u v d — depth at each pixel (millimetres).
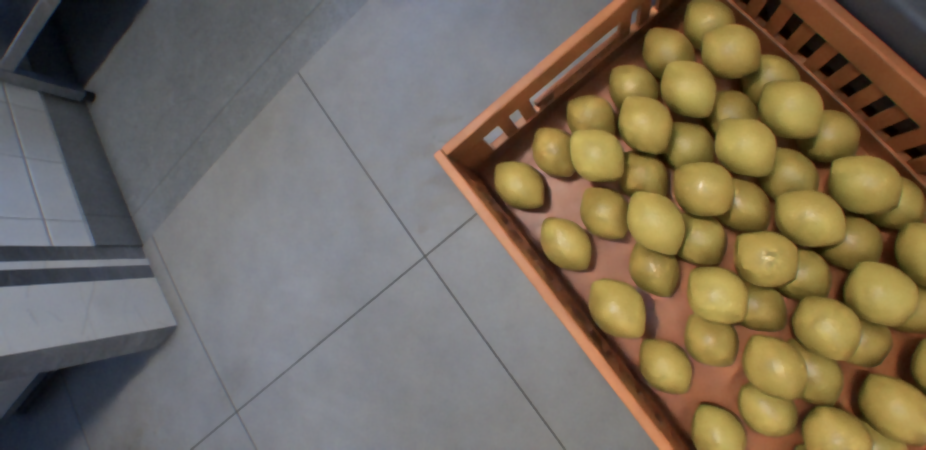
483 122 430
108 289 852
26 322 681
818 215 347
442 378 721
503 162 510
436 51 771
